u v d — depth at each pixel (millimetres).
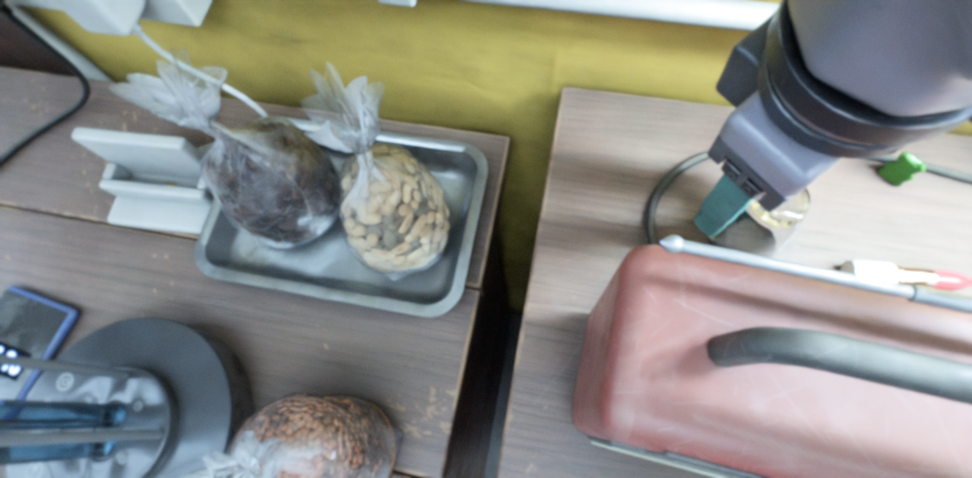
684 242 183
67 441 271
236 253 429
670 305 194
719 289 195
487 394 912
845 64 139
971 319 186
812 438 175
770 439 175
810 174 185
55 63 645
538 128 477
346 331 406
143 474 335
